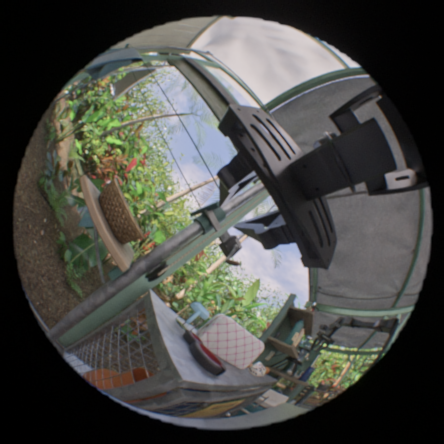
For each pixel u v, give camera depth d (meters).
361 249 0.969
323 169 0.053
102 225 0.162
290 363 0.793
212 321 0.385
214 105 0.726
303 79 0.606
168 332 0.202
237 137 0.079
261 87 1.027
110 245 0.168
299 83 0.693
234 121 0.071
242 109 0.068
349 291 1.161
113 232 0.205
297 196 0.069
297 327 0.621
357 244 1.018
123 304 0.332
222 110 0.767
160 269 0.279
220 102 0.768
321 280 1.657
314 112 0.860
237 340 0.324
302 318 0.745
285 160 0.072
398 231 0.440
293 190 0.068
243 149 0.082
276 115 1.260
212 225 0.370
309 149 1.184
